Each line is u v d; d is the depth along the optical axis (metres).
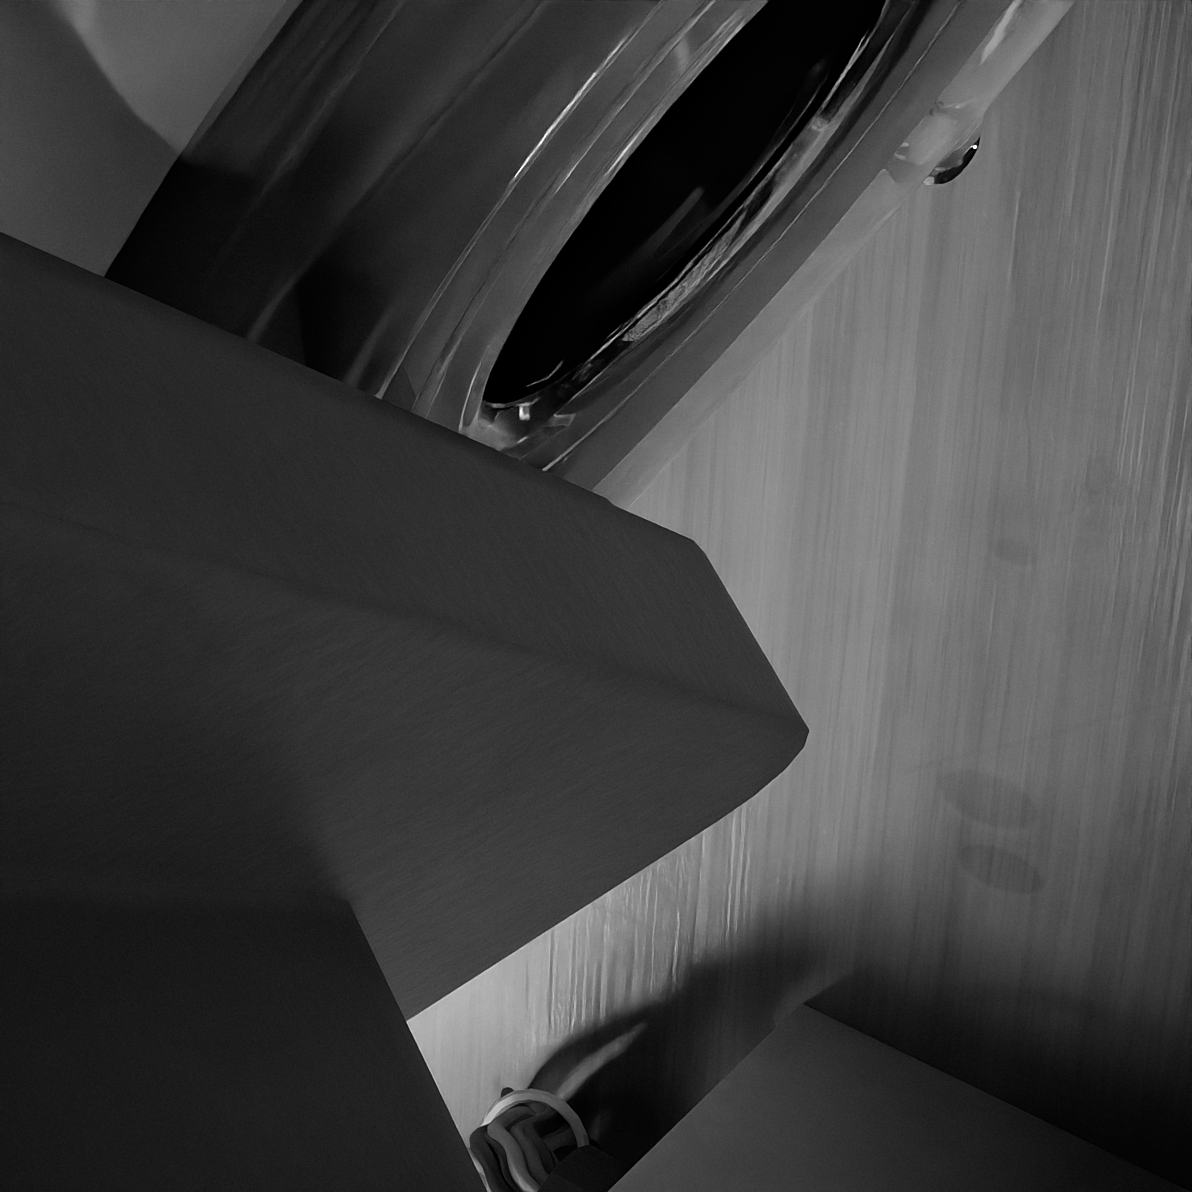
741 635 0.054
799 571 0.302
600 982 0.342
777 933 0.320
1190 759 0.277
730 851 0.321
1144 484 0.271
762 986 0.324
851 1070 0.308
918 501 0.289
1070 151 0.266
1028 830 0.292
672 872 0.328
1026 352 0.275
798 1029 0.315
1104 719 0.282
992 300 0.276
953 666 0.292
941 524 0.288
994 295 0.276
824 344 0.291
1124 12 0.258
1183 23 0.254
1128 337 0.267
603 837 0.054
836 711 0.305
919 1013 0.309
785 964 0.321
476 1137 0.312
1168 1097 0.290
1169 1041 0.288
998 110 0.270
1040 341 0.274
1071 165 0.266
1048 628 0.283
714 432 0.305
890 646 0.297
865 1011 0.315
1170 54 0.256
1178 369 0.265
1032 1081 0.302
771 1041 0.312
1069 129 0.265
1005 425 0.280
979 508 0.284
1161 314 0.264
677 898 0.329
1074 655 0.282
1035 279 0.272
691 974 0.331
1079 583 0.279
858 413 0.291
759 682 0.052
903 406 0.287
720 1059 0.332
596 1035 0.345
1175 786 0.279
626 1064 0.343
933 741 0.297
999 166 0.271
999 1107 0.304
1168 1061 0.289
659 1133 0.343
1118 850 0.286
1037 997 0.298
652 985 0.336
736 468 0.304
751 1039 0.328
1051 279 0.271
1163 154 0.259
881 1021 0.313
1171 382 0.266
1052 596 0.282
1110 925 0.289
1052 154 0.267
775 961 0.321
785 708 0.053
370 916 0.050
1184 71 0.256
